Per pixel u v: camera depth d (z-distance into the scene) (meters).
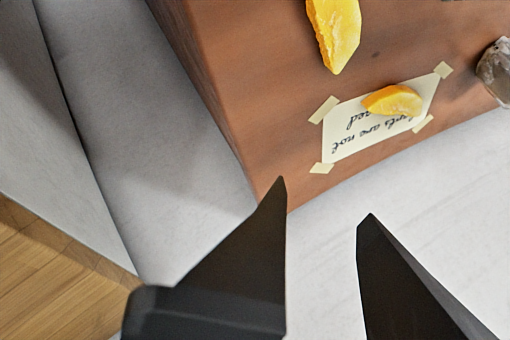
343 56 0.259
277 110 0.281
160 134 0.428
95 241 0.288
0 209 0.158
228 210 0.440
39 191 0.217
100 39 0.421
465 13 0.320
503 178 0.579
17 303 0.204
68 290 0.243
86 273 0.248
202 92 0.386
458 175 0.555
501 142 0.597
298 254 0.457
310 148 0.365
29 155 0.220
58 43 0.395
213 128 0.456
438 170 0.547
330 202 0.486
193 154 0.439
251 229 0.079
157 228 0.403
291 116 0.301
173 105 0.443
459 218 0.538
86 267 0.246
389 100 0.361
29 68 0.280
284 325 0.065
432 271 0.507
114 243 0.336
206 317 0.053
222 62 0.201
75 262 0.231
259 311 0.062
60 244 0.218
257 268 0.070
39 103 0.278
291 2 0.196
